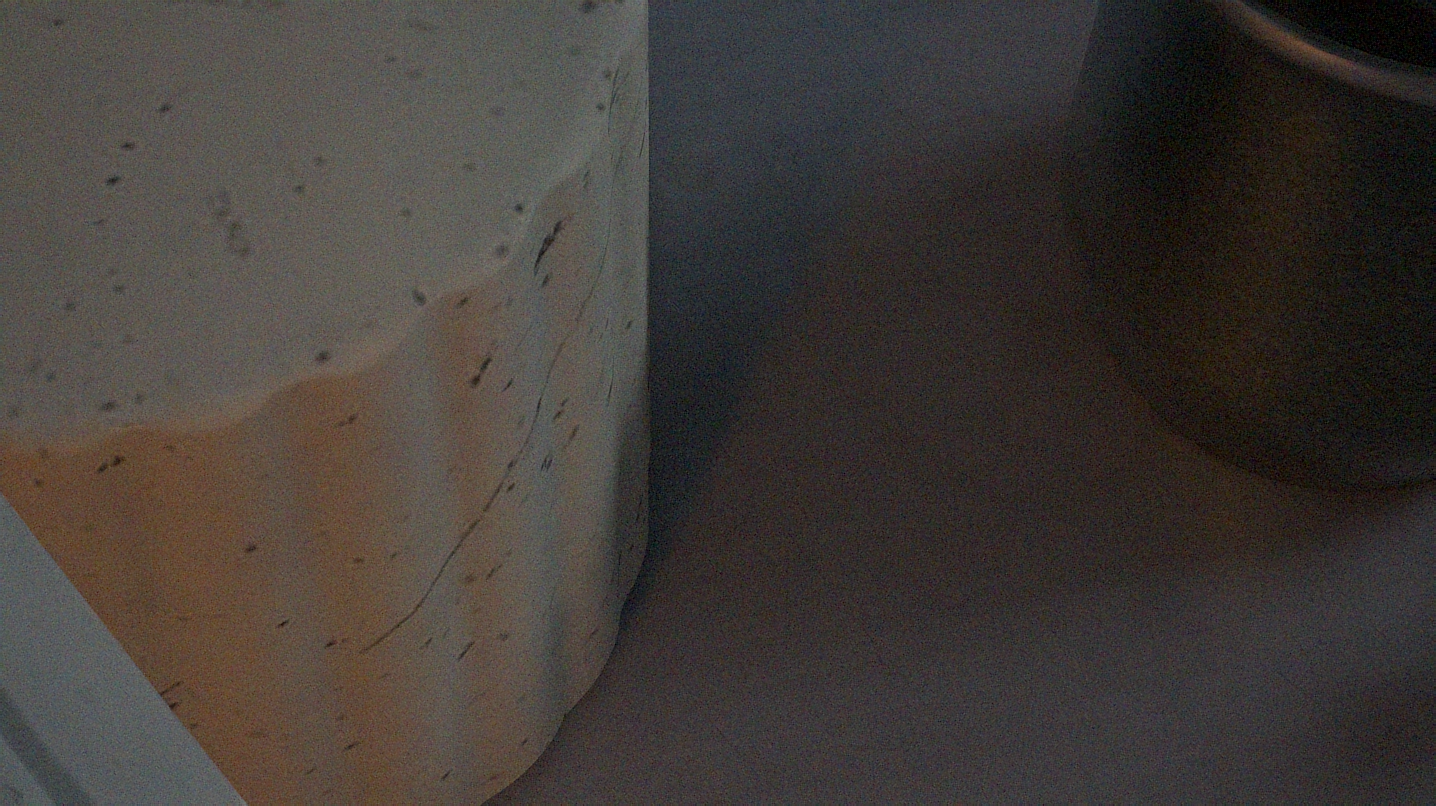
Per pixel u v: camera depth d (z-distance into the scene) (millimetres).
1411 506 550
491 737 510
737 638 539
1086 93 527
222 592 443
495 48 436
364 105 432
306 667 465
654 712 534
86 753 314
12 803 291
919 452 553
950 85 584
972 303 565
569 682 524
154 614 446
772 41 587
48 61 435
